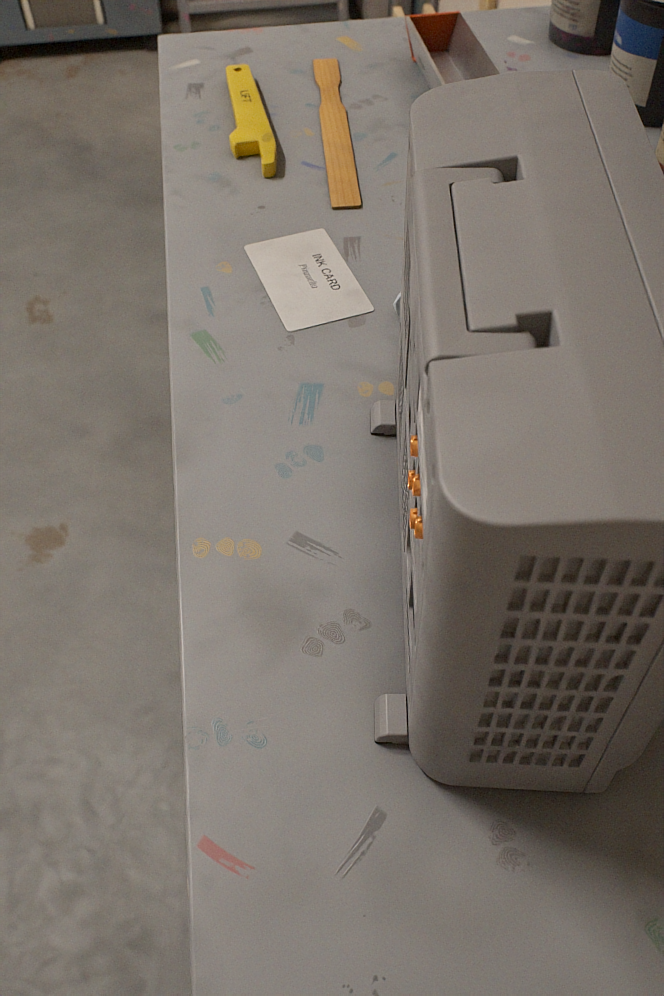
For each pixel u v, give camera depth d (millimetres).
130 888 1290
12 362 2032
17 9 2873
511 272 371
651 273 365
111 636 1562
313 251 773
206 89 971
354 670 511
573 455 303
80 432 1885
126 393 1961
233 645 523
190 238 790
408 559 494
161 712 1468
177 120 928
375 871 440
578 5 975
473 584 319
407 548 497
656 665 352
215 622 533
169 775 1398
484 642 347
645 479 293
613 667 355
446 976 409
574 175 414
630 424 309
